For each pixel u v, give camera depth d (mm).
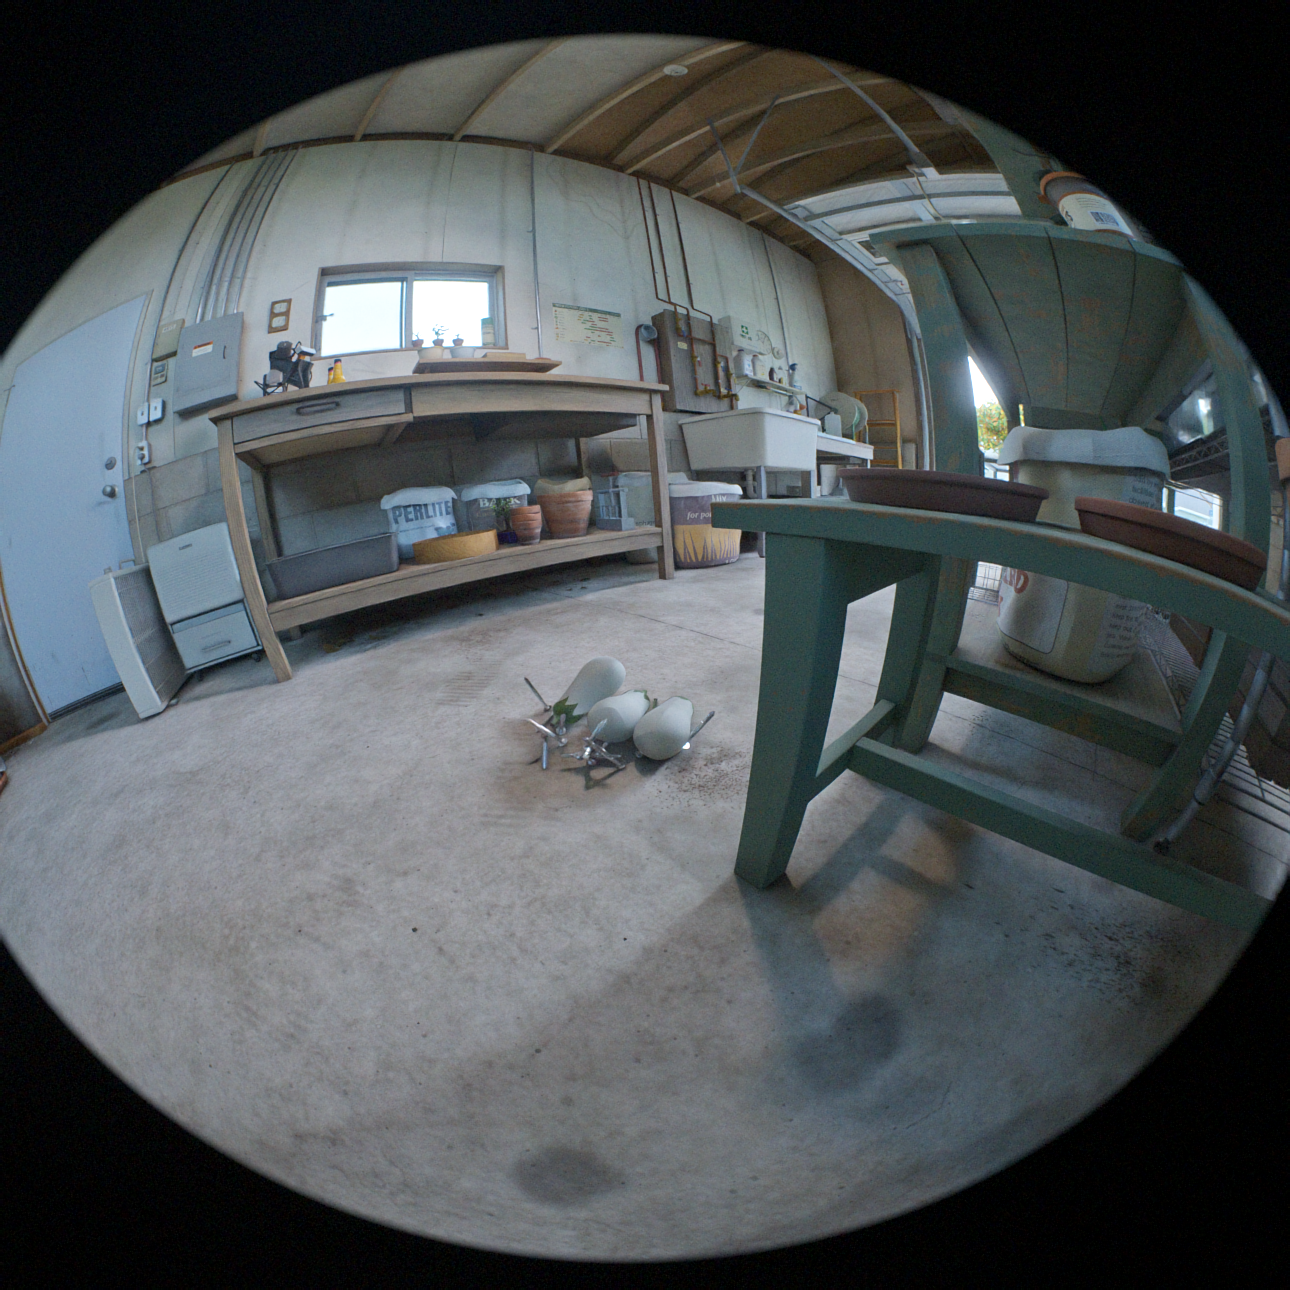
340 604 1017
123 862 270
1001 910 252
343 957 269
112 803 384
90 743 567
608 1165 83
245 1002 168
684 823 472
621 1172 75
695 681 830
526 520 1305
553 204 1210
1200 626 315
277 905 313
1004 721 560
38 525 453
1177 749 192
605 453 1985
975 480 177
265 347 930
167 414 781
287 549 1290
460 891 378
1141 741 249
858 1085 130
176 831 380
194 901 271
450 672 954
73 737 576
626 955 303
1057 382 498
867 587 286
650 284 1792
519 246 1296
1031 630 380
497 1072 175
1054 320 252
